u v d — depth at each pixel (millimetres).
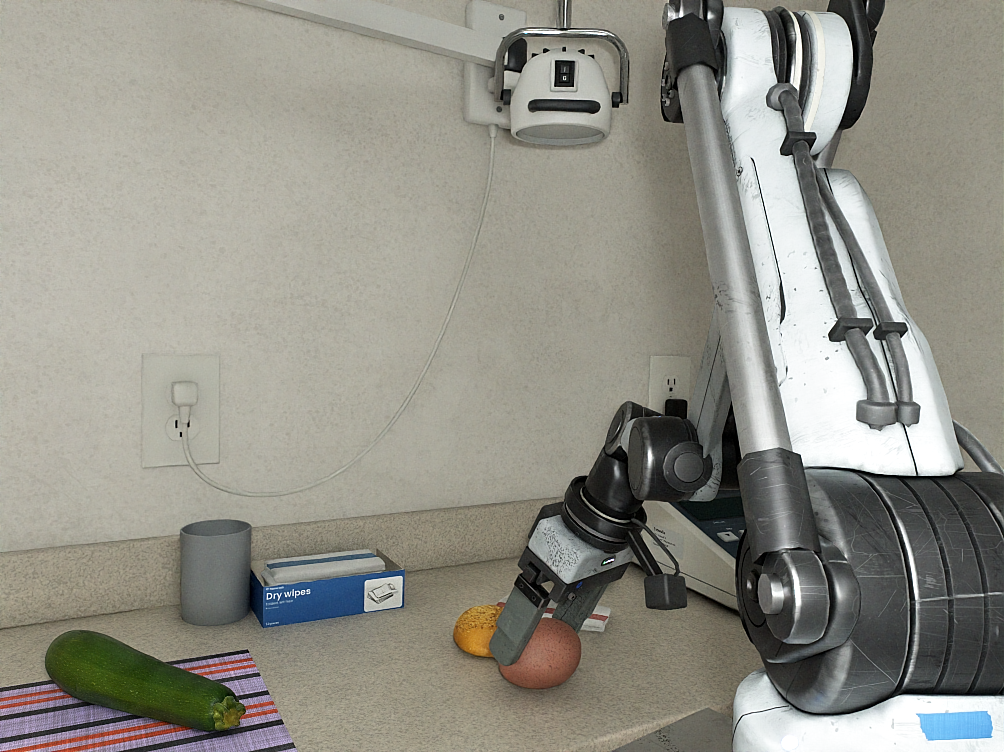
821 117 378
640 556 635
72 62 834
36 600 833
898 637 233
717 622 896
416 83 1022
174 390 877
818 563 216
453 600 942
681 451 519
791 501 228
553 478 1167
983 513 248
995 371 1116
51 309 840
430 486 1071
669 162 1233
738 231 281
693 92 318
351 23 878
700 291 1282
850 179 333
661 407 1251
